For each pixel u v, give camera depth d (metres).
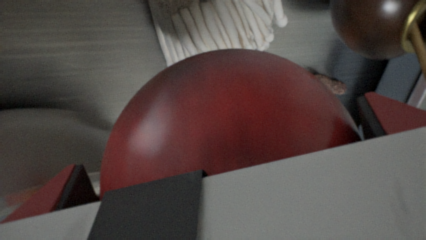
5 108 0.338
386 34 0.392
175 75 0.120
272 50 0.447
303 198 0.057
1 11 0.302
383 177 0.056
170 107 0.112
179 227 0.057
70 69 0.348
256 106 0.107
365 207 0.053
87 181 0.134
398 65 0.521
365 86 0.558
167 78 0.121
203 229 0.057
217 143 0.103
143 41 0.368
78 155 0.256
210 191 0.063
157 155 0.108
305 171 0.061
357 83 0.547
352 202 0.054
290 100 0.111
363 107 0.119
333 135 0.112
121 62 0.368
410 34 0.390
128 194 0.067
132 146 0.114
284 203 0.057
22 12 0.309
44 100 0.350
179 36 0.336
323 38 0.475
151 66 0.384
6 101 0.335
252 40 0.390
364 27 0.394
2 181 0.232
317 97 0.118
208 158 0.102
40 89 0.344
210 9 0.333
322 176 0.059
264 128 0.105
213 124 0.105
